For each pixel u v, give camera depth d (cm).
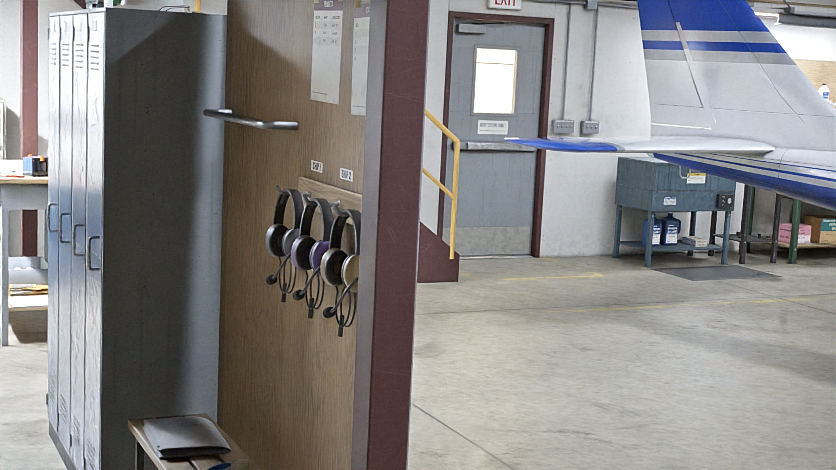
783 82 752.9
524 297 909.0
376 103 263.2
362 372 273.2
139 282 418.1
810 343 797.4
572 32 1084.3
